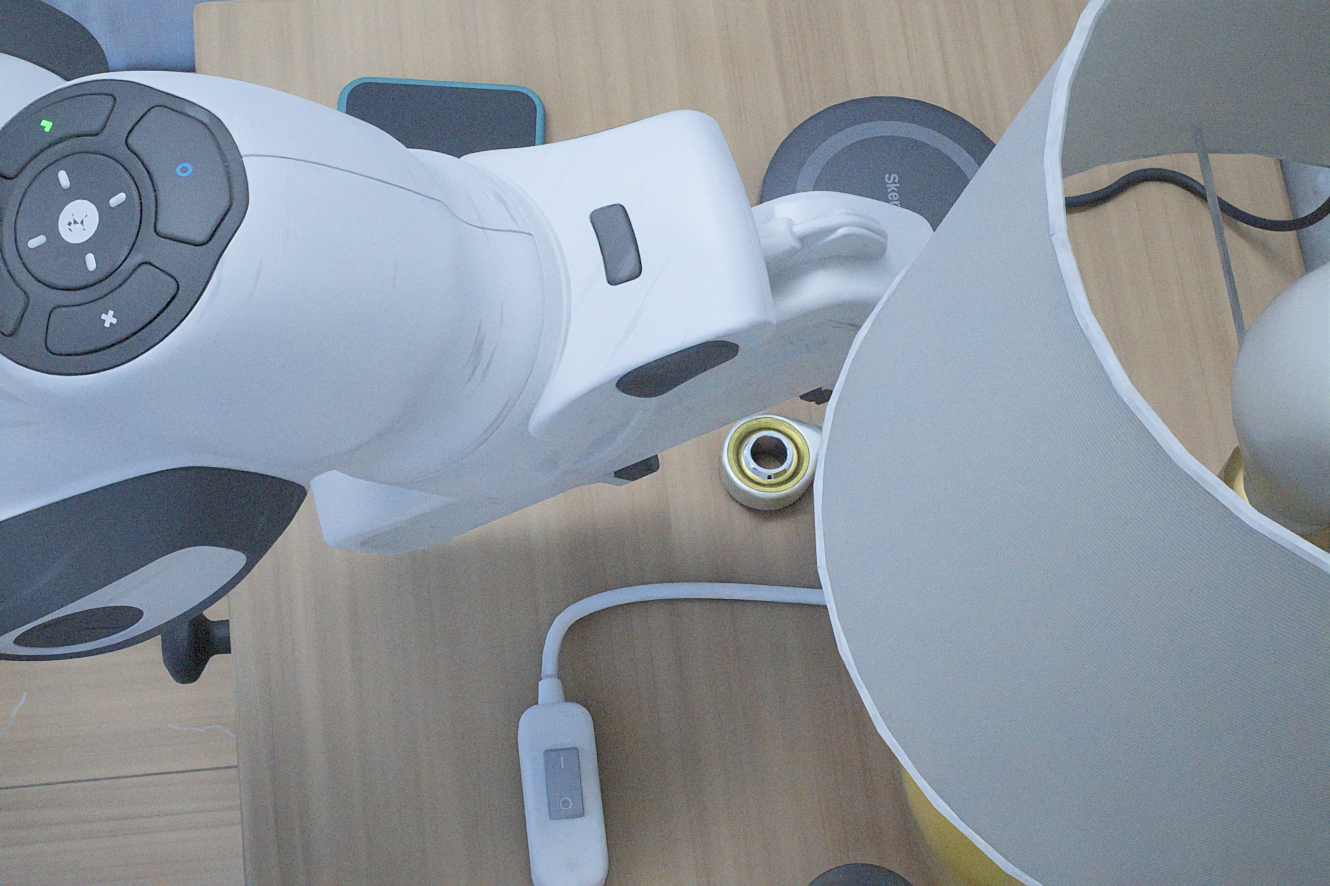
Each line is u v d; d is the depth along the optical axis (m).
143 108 0.634
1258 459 0.638
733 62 1.040
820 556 0.704
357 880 0.901
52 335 0.628
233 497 0.688
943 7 1.057
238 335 0.631
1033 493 0.584
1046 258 0.560
